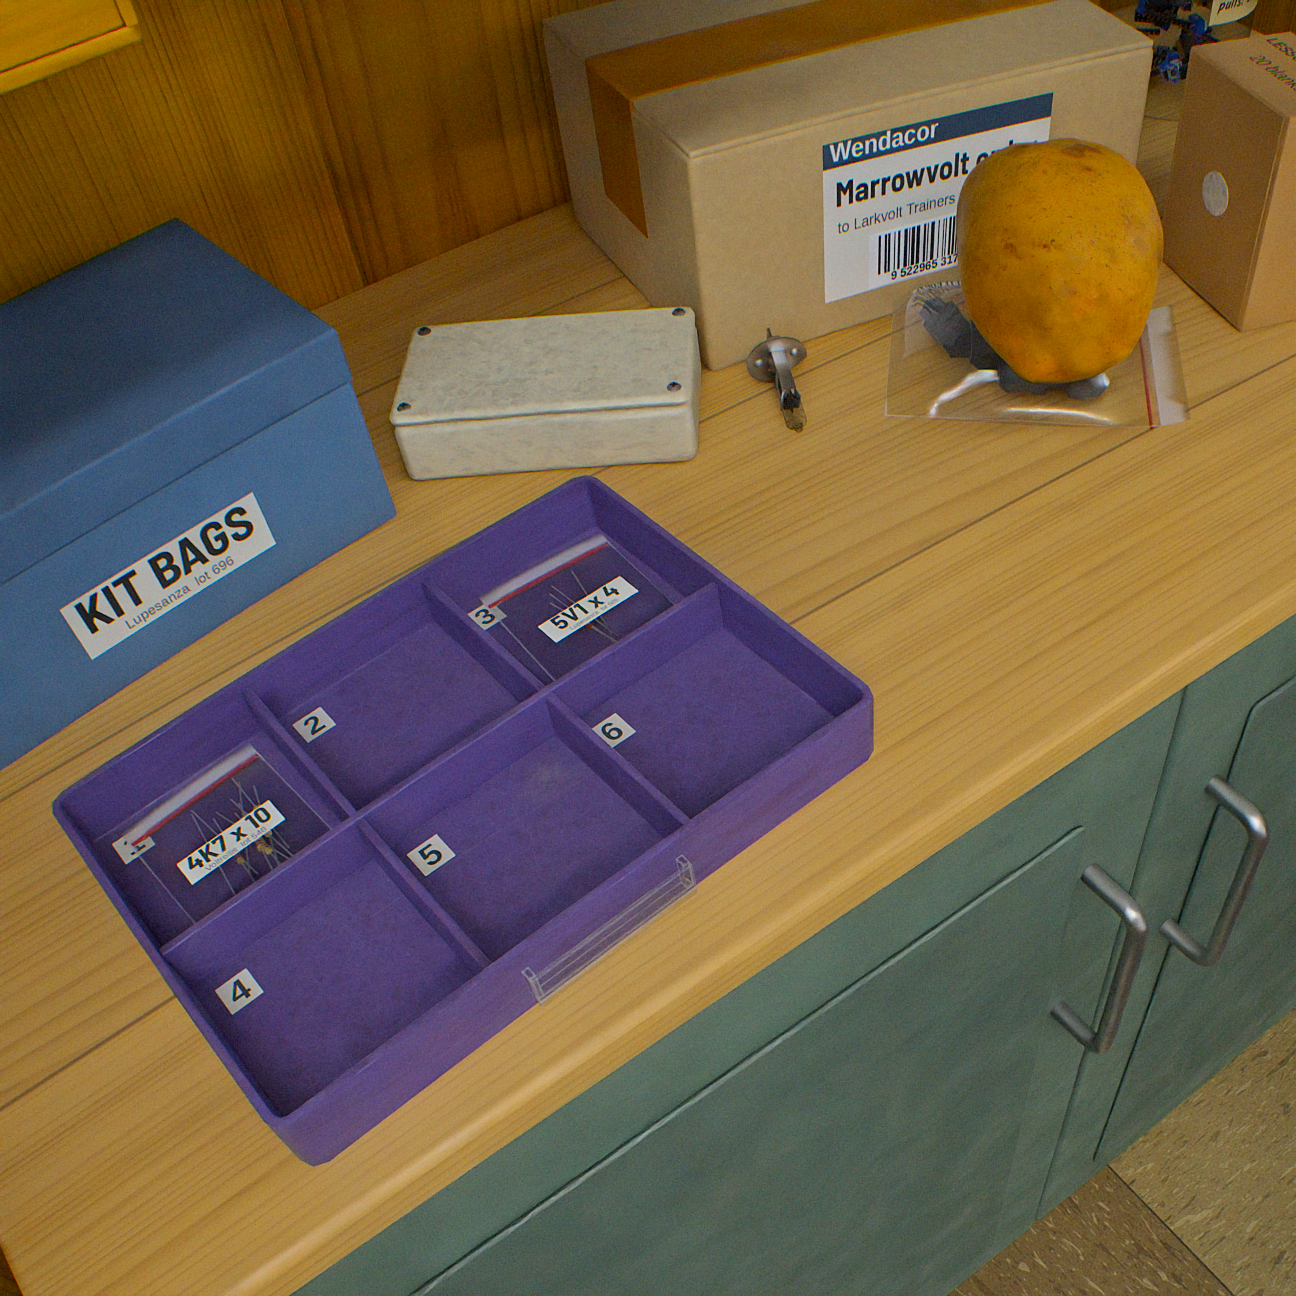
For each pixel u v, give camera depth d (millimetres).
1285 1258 997
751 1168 503
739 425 499
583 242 570
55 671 406
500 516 473
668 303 520
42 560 379
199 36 442
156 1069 358
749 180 454
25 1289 325
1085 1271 992
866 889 404
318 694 423
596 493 446
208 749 404
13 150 428
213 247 433
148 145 458
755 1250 572
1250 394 514
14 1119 349
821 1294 691
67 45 233
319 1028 361
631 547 452
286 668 406
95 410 385
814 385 512
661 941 380
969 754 416
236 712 403
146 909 380
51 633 396
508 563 446
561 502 445
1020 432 498
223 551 426
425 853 390
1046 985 581
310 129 494
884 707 425
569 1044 363
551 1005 370
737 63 470
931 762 414
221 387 389
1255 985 866
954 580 455
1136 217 414
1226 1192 1024
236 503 418
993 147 493
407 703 421
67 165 444
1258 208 490
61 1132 347
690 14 497
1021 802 442
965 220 431
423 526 470
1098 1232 1007
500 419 462
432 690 424
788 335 519
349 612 412
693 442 479
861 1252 685
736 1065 437
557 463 480
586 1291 480
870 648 438
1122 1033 735
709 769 407
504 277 556
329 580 456
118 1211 336
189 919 378
